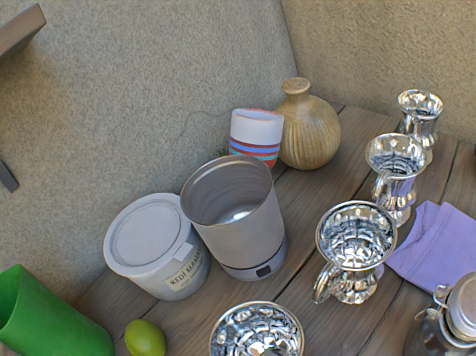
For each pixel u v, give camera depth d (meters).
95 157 0.462
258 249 0.380
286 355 0.311
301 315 0.374
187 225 0.397
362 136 0.593
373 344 0.312
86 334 0.345
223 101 0.626
